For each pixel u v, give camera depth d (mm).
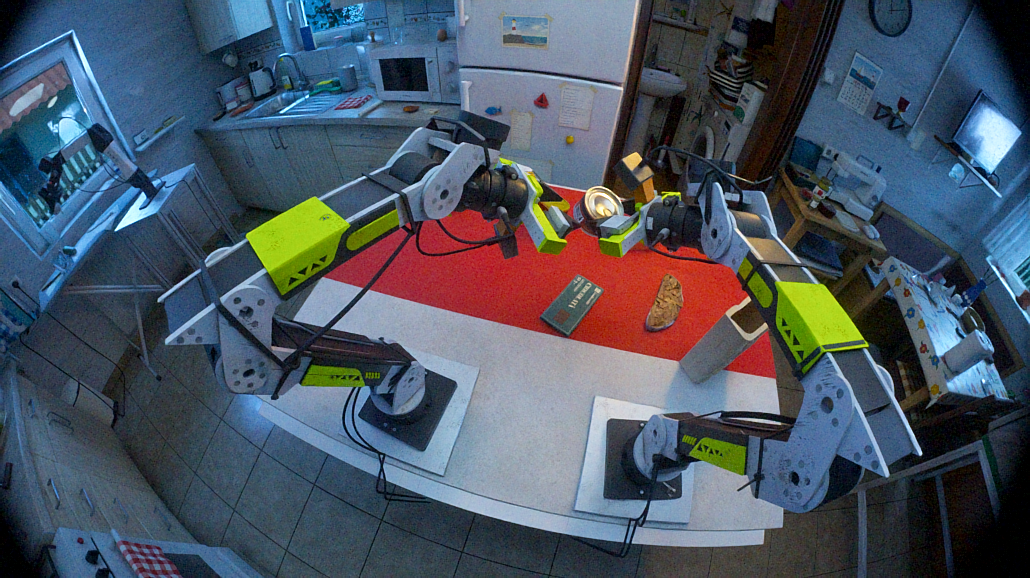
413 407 479
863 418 107
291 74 1709
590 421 543
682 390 579
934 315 649
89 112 756
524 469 499
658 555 888
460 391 580
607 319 691
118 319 1165
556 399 580
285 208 1975
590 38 762
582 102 924
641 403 568
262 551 827
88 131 527
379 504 1036
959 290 830
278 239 222
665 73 2045
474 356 638
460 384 588
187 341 161
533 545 955
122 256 1161
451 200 326
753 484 194
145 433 1024
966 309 587
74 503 288
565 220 402
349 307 274
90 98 723
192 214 1722
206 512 870
